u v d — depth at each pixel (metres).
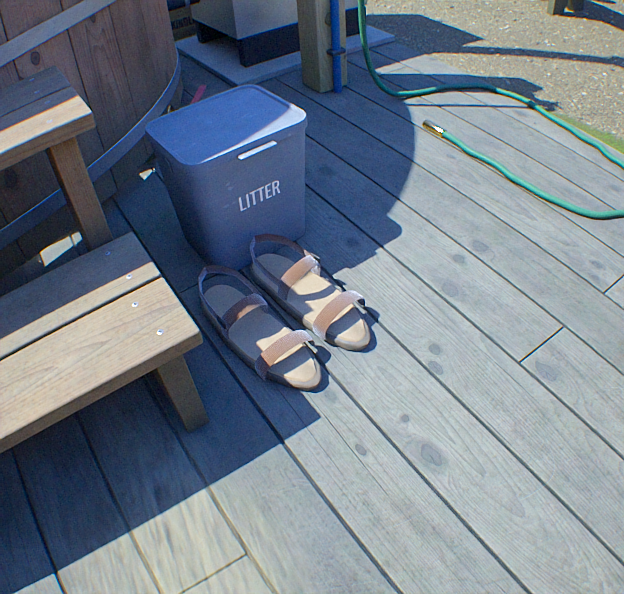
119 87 1.071
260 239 0.976
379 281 0.978
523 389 0.799
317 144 1.315
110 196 1.235
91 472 0.746
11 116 0.662
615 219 1.062
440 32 1.856
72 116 0.631
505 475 0.706
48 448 0.775
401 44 1.764
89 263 0.748
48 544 0.666
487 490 0.694
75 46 0.909
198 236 0.976
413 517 0.678
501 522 0.660
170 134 0.888
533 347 0.852
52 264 1.075
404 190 1.162
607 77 1.586
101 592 0.620
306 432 0.778
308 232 1.084
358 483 0.717
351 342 0.860
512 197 1.127
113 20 0.987
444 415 0.780
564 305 0.909
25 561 0.646
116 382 0.616
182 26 1.914
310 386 0.812
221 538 0.673
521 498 0.680
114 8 0.979
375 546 0.655
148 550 0.663
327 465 0.739
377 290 0.963
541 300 0.920
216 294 0.947
